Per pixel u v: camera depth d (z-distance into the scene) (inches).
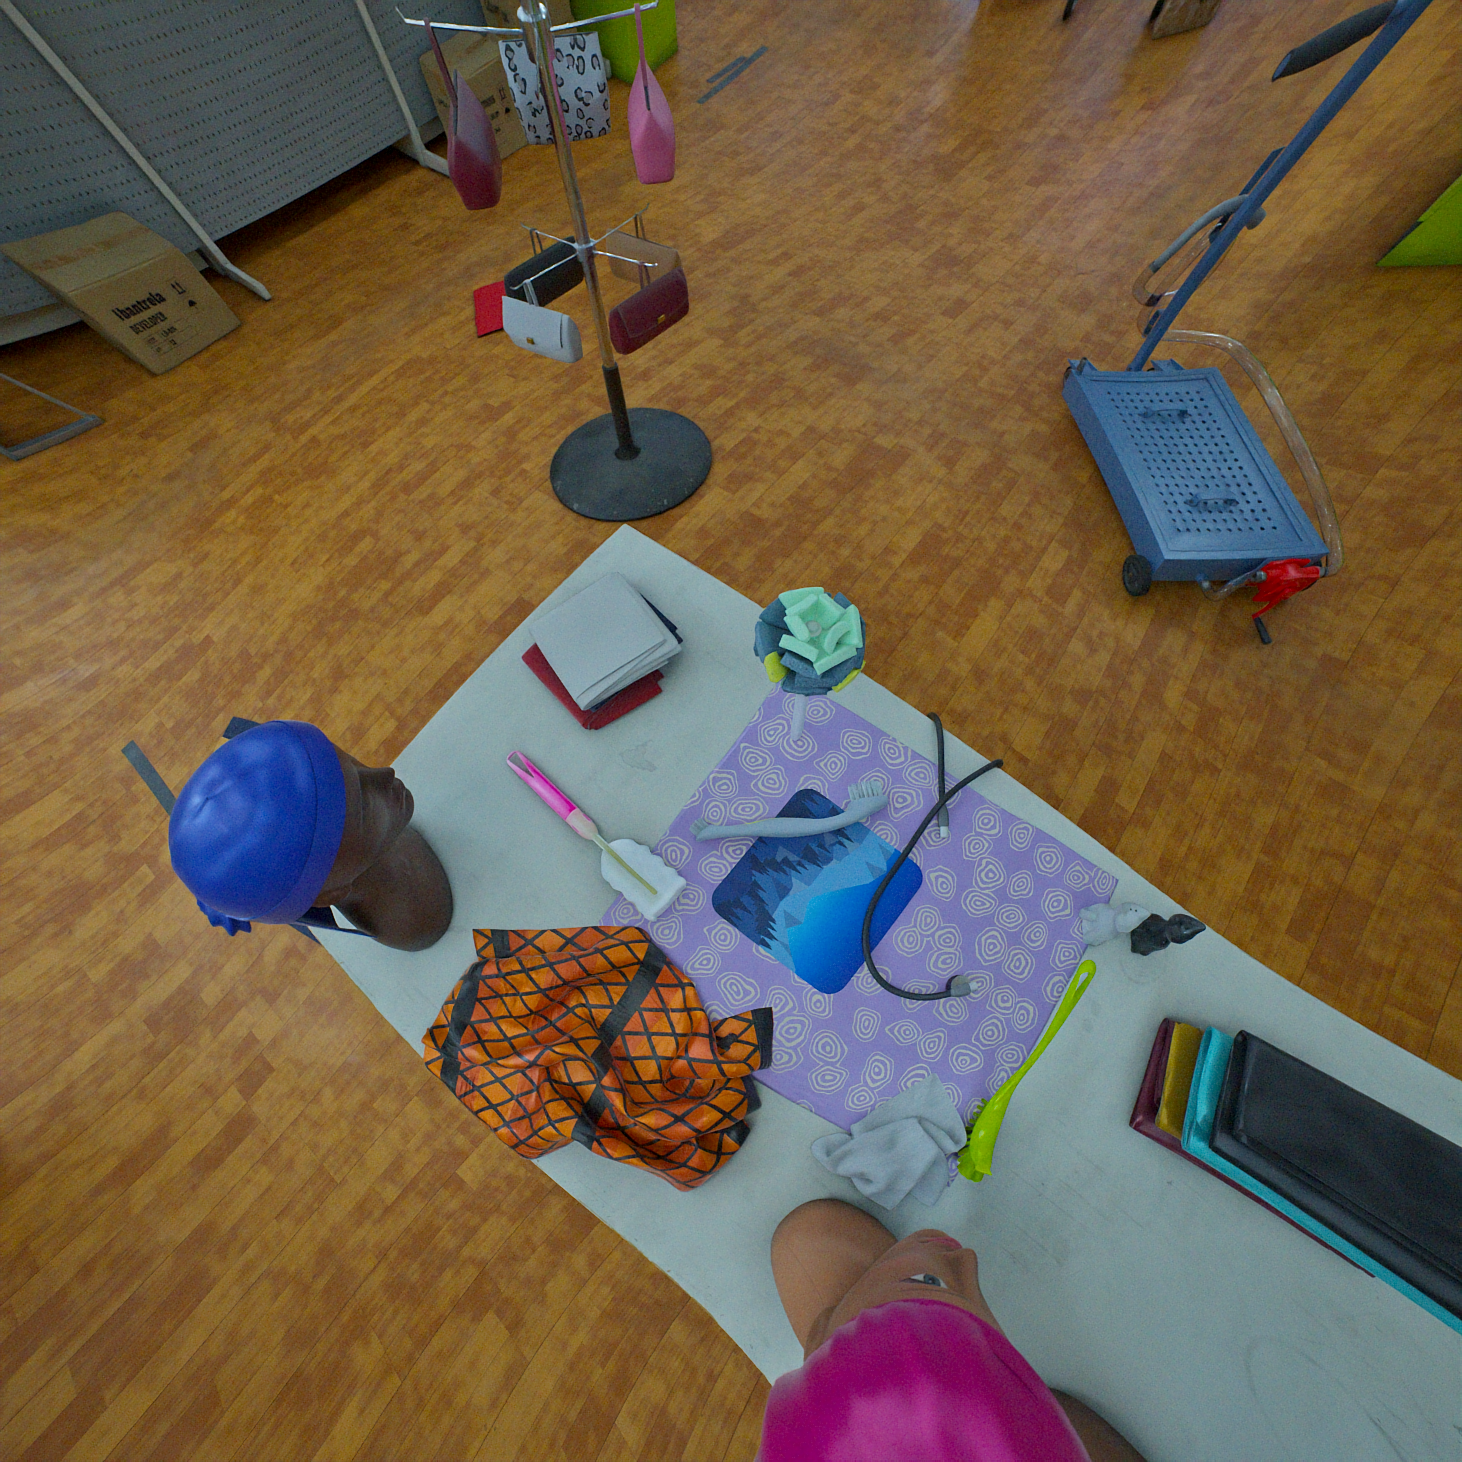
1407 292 86.93
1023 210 103.03
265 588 78.28
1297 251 92.67
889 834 30.78
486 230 109.37
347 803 20.69
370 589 76.44
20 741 71.89
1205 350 86.80
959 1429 12.04
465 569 76.31
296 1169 52.73
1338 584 70.05
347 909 26.21
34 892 64.34
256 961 60.28
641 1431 45.06
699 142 118.18
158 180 97.56
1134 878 29.06
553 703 34.12
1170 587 70.98
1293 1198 20.55
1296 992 26.47
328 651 73.59
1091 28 120.00
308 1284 49.60
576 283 61.56
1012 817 30.65
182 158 98.72
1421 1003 53.28
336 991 59.02
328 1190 51.97
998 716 66.10
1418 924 55.59
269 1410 47.47
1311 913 56.17
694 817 31.58
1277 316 88.17
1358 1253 21.11
